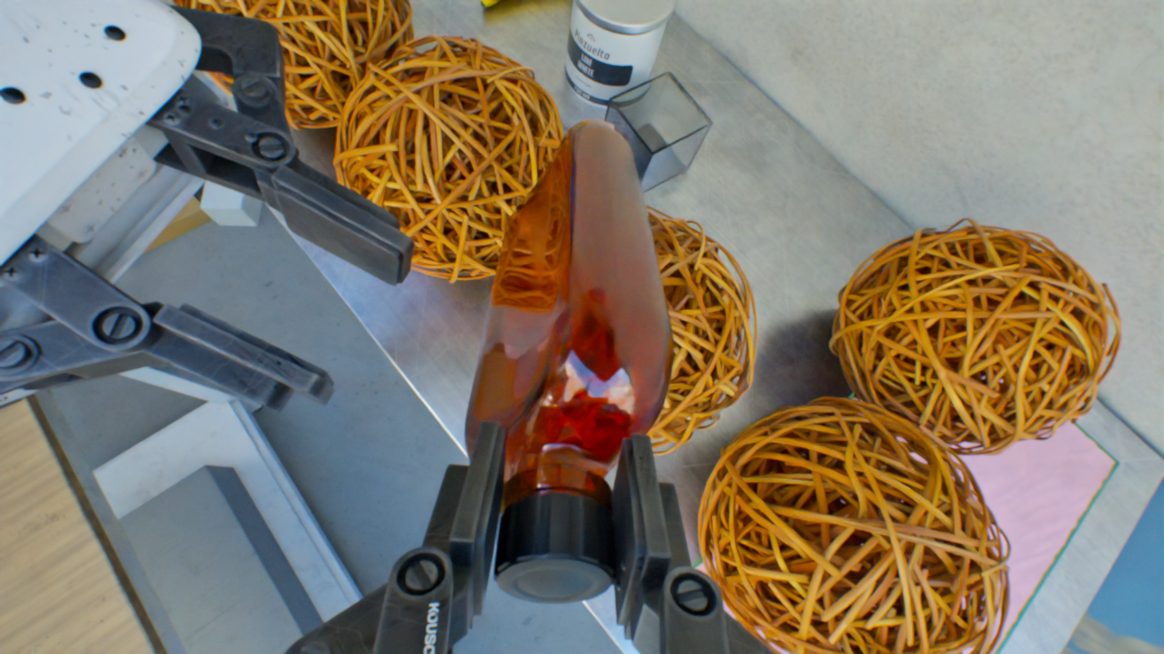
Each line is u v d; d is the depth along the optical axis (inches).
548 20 24.54
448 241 14.38
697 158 22.93
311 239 6.29
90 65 4.71
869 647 11.67
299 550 40.30
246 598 35.51
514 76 14.22
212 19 5.81
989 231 16.38
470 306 19.39
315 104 17.07
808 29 21.56
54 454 21.45
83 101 4.64
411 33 19.41
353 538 46.37
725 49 25.34
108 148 4.79
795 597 11.74
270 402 5.14
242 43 5.88
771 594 13.75
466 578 4.07
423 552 4.01
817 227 22.48
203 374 4.93
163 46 5.04
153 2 5.12
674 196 22.12
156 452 41.34
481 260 15.99
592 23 19.51
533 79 15.51
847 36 20.53
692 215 21.91
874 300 15.99
